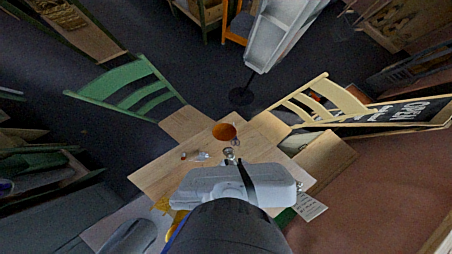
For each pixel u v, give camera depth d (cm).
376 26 157.2
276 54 54.9
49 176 74.2
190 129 74.2
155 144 113.0
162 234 50.8
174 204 12.6
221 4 107.5
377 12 155.7
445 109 54.3
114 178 105.1
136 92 47.5
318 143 81.6
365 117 79.1
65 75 114.3
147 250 46.1
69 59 117.0
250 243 5.4
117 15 129.4
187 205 12.2
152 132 114.4
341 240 50.3
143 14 132.8
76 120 109.2
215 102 125.5
